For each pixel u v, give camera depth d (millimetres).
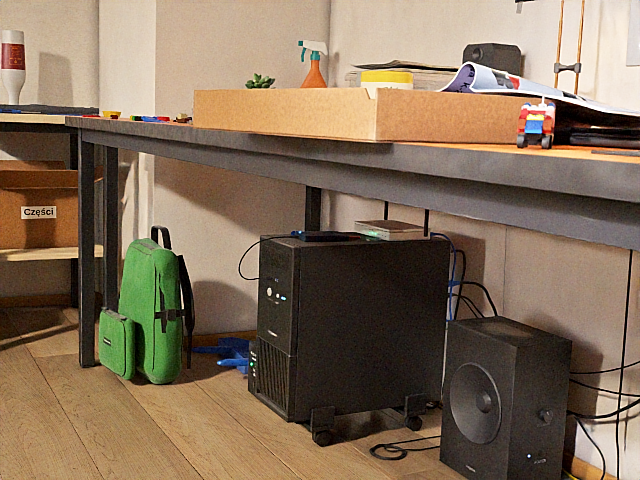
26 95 3092
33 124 2526
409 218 2405
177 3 2540
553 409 1710
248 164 1284
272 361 1956
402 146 839
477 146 835
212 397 2254
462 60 1951
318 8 2761
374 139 841
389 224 2057
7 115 2456
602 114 1073
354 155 926
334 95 894
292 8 2718
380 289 1955
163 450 1890
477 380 1771
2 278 3150
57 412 2099
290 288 1851
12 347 2648
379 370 1989
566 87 1836
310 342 1888
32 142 3127
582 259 1811
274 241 1920
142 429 2010
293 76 2755
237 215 2736
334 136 897
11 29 3035
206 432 2007
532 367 1665
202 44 2596
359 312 1938
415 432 2062
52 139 3159
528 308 1969
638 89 1661
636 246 623
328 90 902
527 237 1964
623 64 1692
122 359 2278
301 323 1870
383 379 1998
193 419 2088
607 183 602
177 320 2306
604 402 1769
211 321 2750
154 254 2281
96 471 1766
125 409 2139
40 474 1741
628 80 1682
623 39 1690
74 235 2792
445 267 2034
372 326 1960
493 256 2077
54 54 3116
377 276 1946
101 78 3165
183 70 2580
